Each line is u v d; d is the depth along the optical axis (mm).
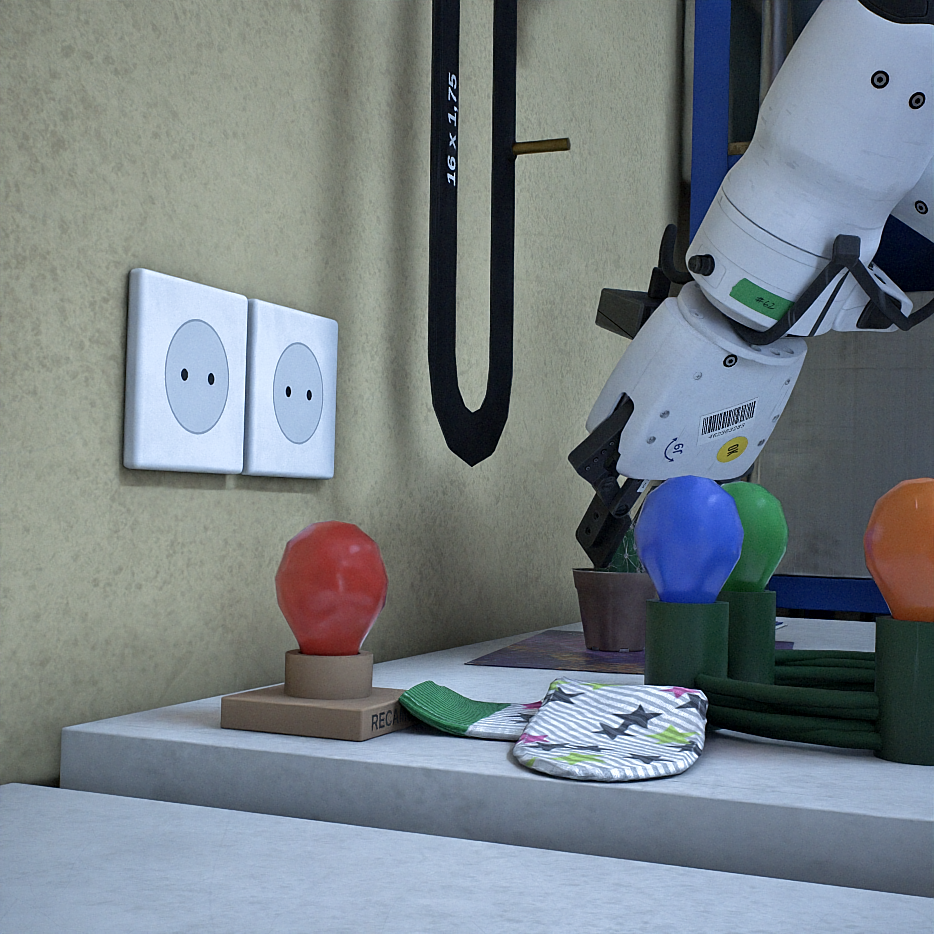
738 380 788
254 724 540
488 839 469
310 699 544
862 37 676
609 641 867
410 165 858
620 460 807
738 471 852
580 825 457
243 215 687
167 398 617
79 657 579
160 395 612
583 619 880
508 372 830
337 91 772
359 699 548
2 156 533
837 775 482
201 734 530
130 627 610
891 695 513
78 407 576
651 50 1333
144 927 342
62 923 343
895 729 512
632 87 1278
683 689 550
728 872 439
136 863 401
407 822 481
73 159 571
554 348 1098
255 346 683
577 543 1156
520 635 971
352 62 788
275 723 536
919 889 417
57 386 564
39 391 554
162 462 614
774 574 1230
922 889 417
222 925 345
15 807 468
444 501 911
